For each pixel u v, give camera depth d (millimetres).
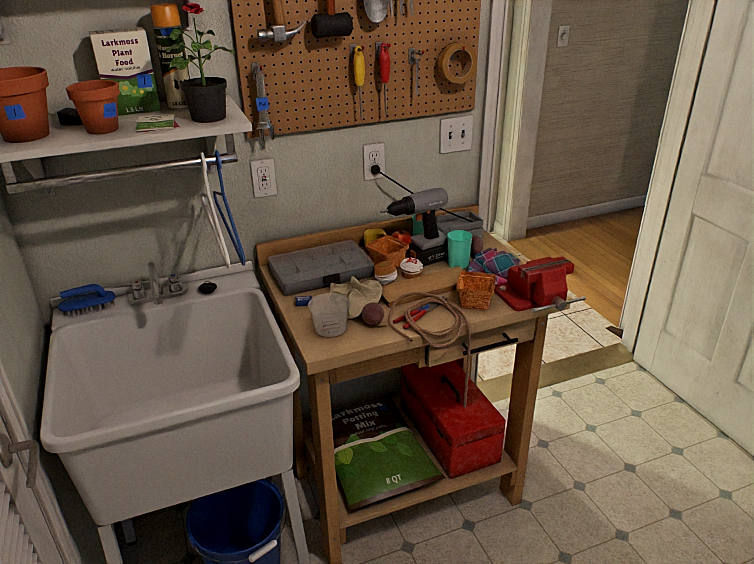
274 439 1575
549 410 2633
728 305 2357
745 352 2323
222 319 1865
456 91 1919
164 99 1646
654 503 2210
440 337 1634
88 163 1652
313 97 1766
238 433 1518
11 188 1353
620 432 2514
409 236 1990
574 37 3610
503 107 3714
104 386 1815
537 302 1662
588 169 4111
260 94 1664
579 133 3946
